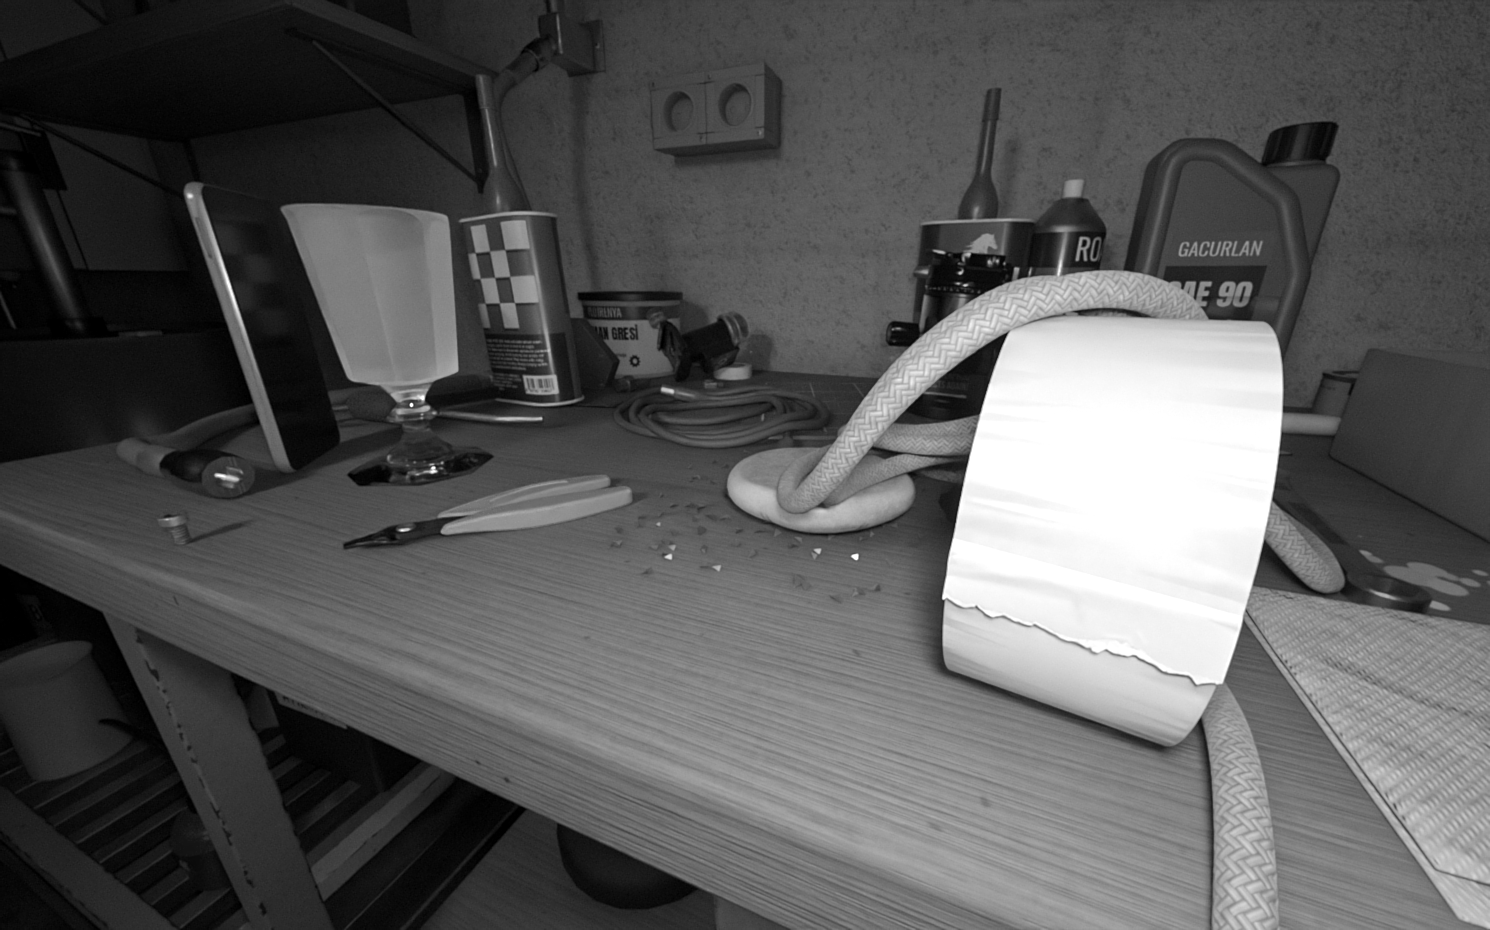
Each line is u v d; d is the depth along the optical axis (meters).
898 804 0.126
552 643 0.181
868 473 0.237
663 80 0.623
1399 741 0.138
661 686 0.162
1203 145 0.425
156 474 0.310
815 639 0.183
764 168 0.661
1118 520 0.104
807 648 0.179
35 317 1.563
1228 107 0.490
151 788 0.745
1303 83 0.468
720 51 0.639
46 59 0.714
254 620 0.198
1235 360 0.108
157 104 0.845
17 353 0.767
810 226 0.662
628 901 0.667
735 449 0.389
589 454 0.376
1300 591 0.213
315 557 0.236
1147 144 0.519
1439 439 0.284
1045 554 0.111
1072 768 0.135
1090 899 0.107
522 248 0.460
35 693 0.719
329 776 0.769
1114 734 0.145
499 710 0.155
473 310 0.913
